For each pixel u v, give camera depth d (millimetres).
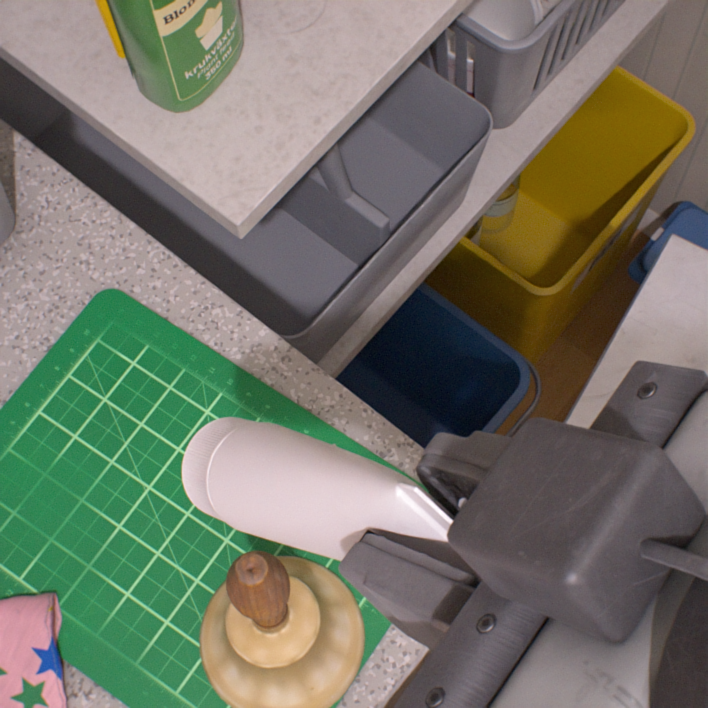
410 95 1018
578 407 747
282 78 717
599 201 1622
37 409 674
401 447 663
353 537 322
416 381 1573
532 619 241
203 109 711
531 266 1692
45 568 642
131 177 1072
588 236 1702
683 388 259
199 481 388
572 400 1623
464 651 246
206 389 676
